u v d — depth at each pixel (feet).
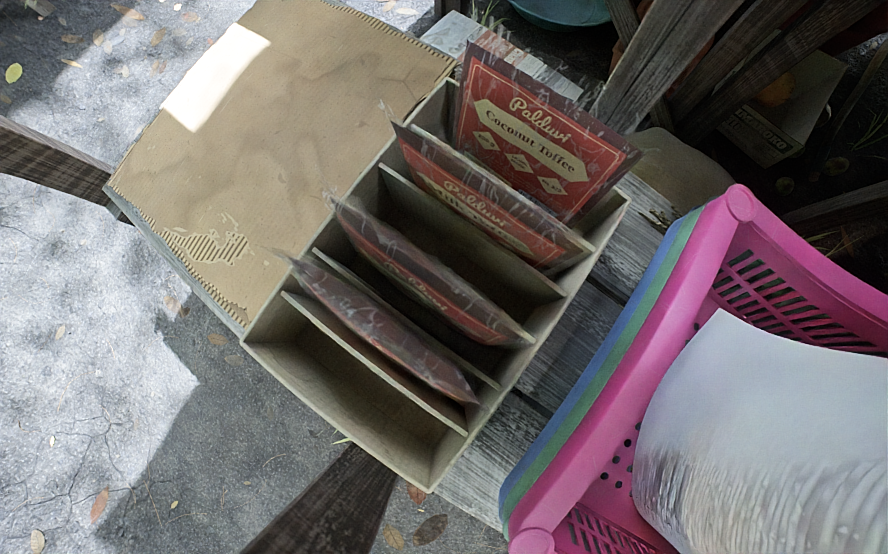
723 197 0.802
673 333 0.748
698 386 0.936
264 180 1.340
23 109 3.133
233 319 1.291
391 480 0.900
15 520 2.527
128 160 1.366
